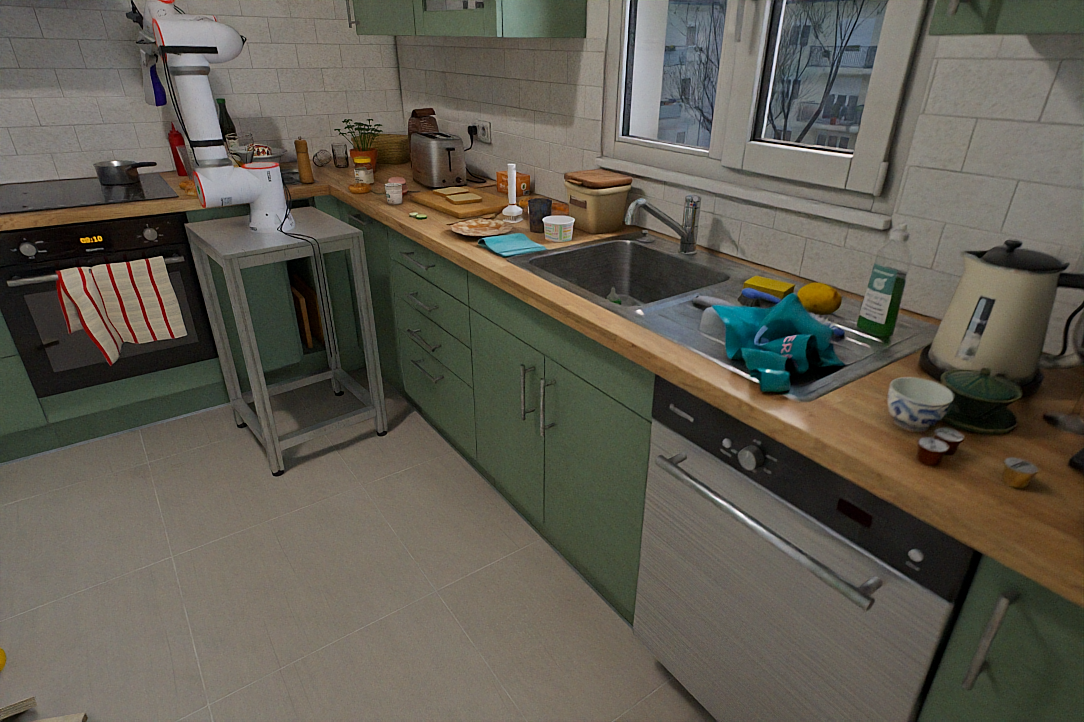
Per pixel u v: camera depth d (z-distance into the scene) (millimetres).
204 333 2541
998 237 1252
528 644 1710
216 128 2030
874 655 1023
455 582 1901
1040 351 1076
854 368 1172
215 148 2036
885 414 1033
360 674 1630
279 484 2314
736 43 1620
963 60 1226
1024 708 865
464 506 2208
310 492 2273
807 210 1538
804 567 1013
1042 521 809
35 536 2079
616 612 1798
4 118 2448
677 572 1391
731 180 1737
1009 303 1038
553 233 1889
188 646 1707
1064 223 1165
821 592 1077
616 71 1986
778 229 1642
